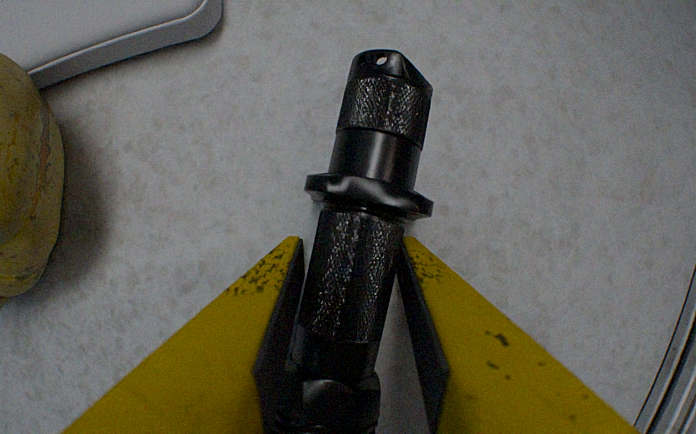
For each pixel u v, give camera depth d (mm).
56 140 104
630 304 132
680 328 129
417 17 130
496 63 131
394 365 131
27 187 83
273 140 130
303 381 96
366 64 104
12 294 99
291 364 103
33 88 95
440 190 131
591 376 132
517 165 131
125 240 130
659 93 132
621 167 132
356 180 96
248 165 130
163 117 130
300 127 130
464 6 131
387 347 131
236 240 130
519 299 132
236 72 130
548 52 131
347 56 130
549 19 131
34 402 129
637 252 132
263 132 130
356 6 130
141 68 129
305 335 102
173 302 130
